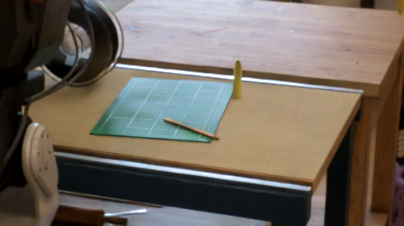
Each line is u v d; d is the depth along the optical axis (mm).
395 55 2403
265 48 2433
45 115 1962
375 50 2420
